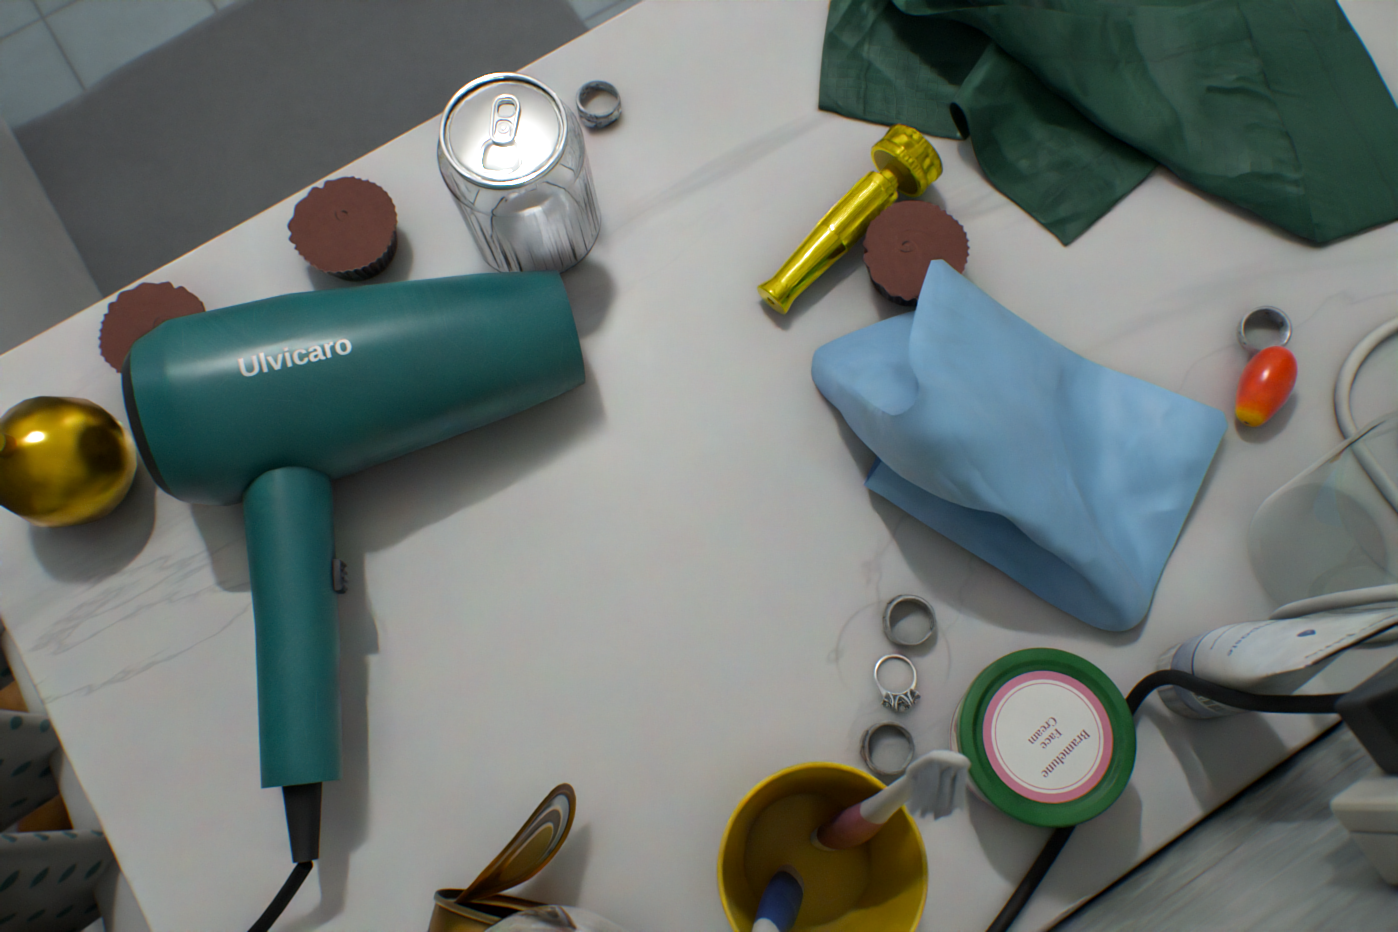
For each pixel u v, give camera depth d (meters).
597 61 0.624
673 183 0.604
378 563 0.553
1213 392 0.570
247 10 1.606
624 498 0.560
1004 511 0.483
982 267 0.589
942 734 0.529
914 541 0.552
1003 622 0.541
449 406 0.518
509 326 0.519
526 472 0.564
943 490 0.486
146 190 1.539
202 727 0.534
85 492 0.521
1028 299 0.584
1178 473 0.546
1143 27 0.611
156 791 0.527
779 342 0.580
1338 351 0.574
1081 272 0.587
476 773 0.527
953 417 0.474
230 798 0.526
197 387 0.485
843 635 0.541
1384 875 0.332
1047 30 0.582
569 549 0.554
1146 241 0.591
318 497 0.511
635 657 0.540
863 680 0.535
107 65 1.598
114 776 0.529
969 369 0.513
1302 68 0.611
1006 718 0.480
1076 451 0.549
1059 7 0.603
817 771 0.441
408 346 0.505
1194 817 0.518
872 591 0.546
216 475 0.497
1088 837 0.516
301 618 0.494
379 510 0.560
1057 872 0.512
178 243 1.517
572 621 0.545
